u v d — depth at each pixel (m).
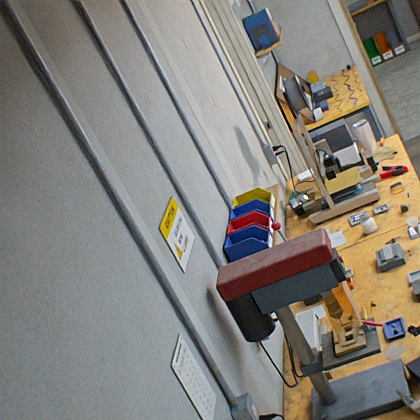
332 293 2.204
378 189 3.726
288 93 3.585
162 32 3.030
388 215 3.409
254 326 2.218
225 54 4.215
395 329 2.577
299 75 6.607
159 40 2.926
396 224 3.291
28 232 1.387
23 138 1.520
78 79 1.941
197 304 2.102
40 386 1.226
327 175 3.553
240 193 3.181
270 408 2.351
